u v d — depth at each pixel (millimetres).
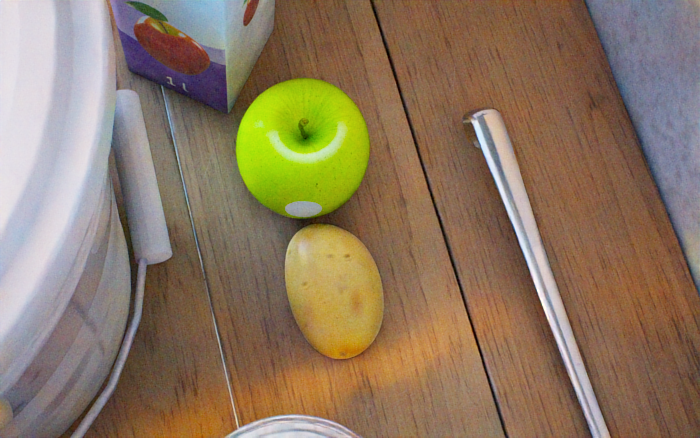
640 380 505
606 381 503
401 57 554
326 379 484
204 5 416
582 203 537
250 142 451
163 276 491
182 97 528
